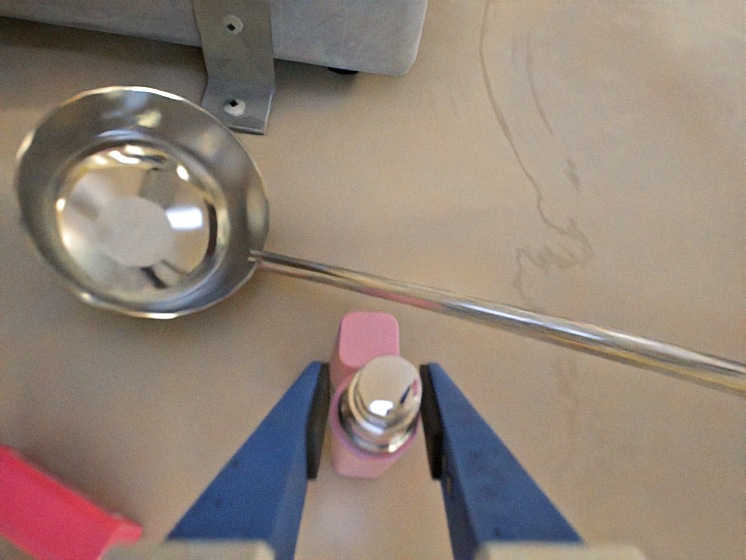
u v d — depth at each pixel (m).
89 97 0.159
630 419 0.182
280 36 0.207
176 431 0.167
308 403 0.108
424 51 0.250
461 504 0.079
